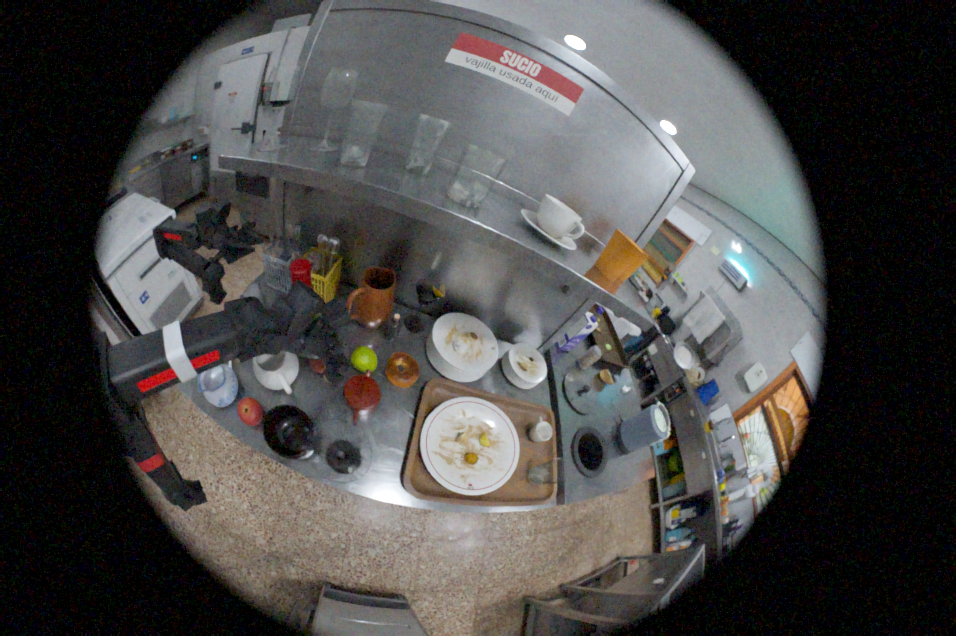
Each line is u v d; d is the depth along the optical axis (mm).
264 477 649
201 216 245
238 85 759
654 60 581
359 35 217
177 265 652
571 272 344
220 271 402
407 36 236
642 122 295
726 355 1424
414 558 661
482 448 504
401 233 603
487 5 859
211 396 265
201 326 141
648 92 1114
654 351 2176
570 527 985
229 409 305
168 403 469
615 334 1240
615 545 829
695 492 765
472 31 226
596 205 483
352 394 455
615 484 532
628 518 1052
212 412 270
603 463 583
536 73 287
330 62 260
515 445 523
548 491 455
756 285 1082
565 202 495
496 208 401
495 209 393
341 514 724
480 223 310
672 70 530
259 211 1475
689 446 1158
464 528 888
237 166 228
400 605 346
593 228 527
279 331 249
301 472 314
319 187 277
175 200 1049
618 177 417
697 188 2135
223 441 625
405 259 660
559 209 343
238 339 186
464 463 460
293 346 296
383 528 754
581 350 1015
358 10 157
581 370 912
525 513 1043
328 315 352
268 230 1620
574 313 732
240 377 371
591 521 1032
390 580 504
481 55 272
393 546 686
